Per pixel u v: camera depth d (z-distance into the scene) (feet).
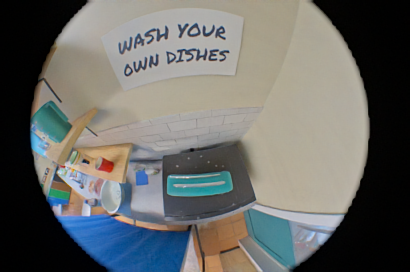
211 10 0.226
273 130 1.084
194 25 0.331
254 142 1.649
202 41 0.454
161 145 1.654
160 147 1.721
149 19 0.210
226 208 0.871
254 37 0.402
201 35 0.409
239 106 1.193
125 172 0.981
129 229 0.735
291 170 0.680
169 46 0.444
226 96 1.008
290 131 0.749
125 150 1.228
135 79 0.580
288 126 0.779
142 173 1.988
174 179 0.809
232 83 0.858
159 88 0.760
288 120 0.769
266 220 1.227
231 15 0.251
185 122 1.214
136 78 0.576
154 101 0.870
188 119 1.175
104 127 0.912
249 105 1.204
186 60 0.577
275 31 0.279
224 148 1.603
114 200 1.170
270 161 1.153
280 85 0.770
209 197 1.011
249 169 1.855
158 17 0.219
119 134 1.098
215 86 0.870
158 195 1.629
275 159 1.035
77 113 0.451
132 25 0.195
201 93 0.921
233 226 2.291
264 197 1.137
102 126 0.879
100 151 1.122
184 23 0.307
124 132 1.092
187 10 0.217
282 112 0.856
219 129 1.538
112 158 1.070
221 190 0.726
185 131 1.396
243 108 1.186
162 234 0.940
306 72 0.327
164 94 0.833
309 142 0.454
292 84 0.575
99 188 1.211
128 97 0.716
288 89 0.661
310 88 0.351
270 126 1.145
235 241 1.590
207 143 1.943
